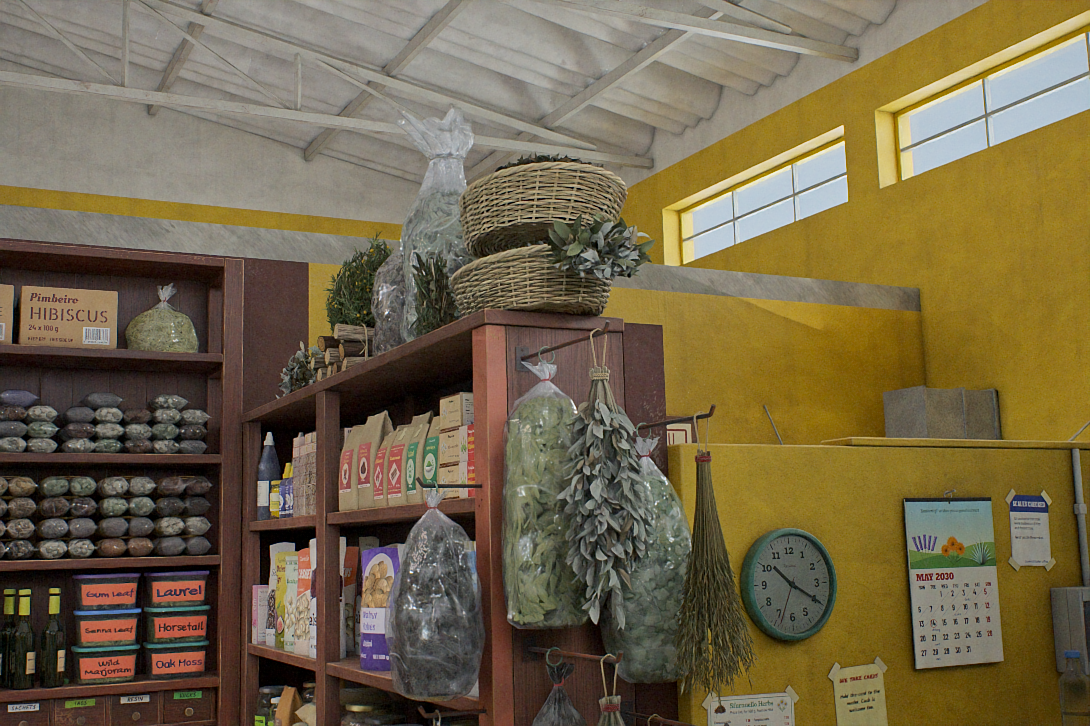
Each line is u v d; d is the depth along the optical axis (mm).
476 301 2571
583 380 2574
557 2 5912
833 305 5960
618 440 2161
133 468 4388
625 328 2639
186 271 4414
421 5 7080
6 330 4026
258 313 4686
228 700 4145
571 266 2326
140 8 7531
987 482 2978
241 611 4201
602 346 2607
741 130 7651
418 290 2865
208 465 4345
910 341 6150
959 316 5979
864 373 5987
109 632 4034
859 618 2746
